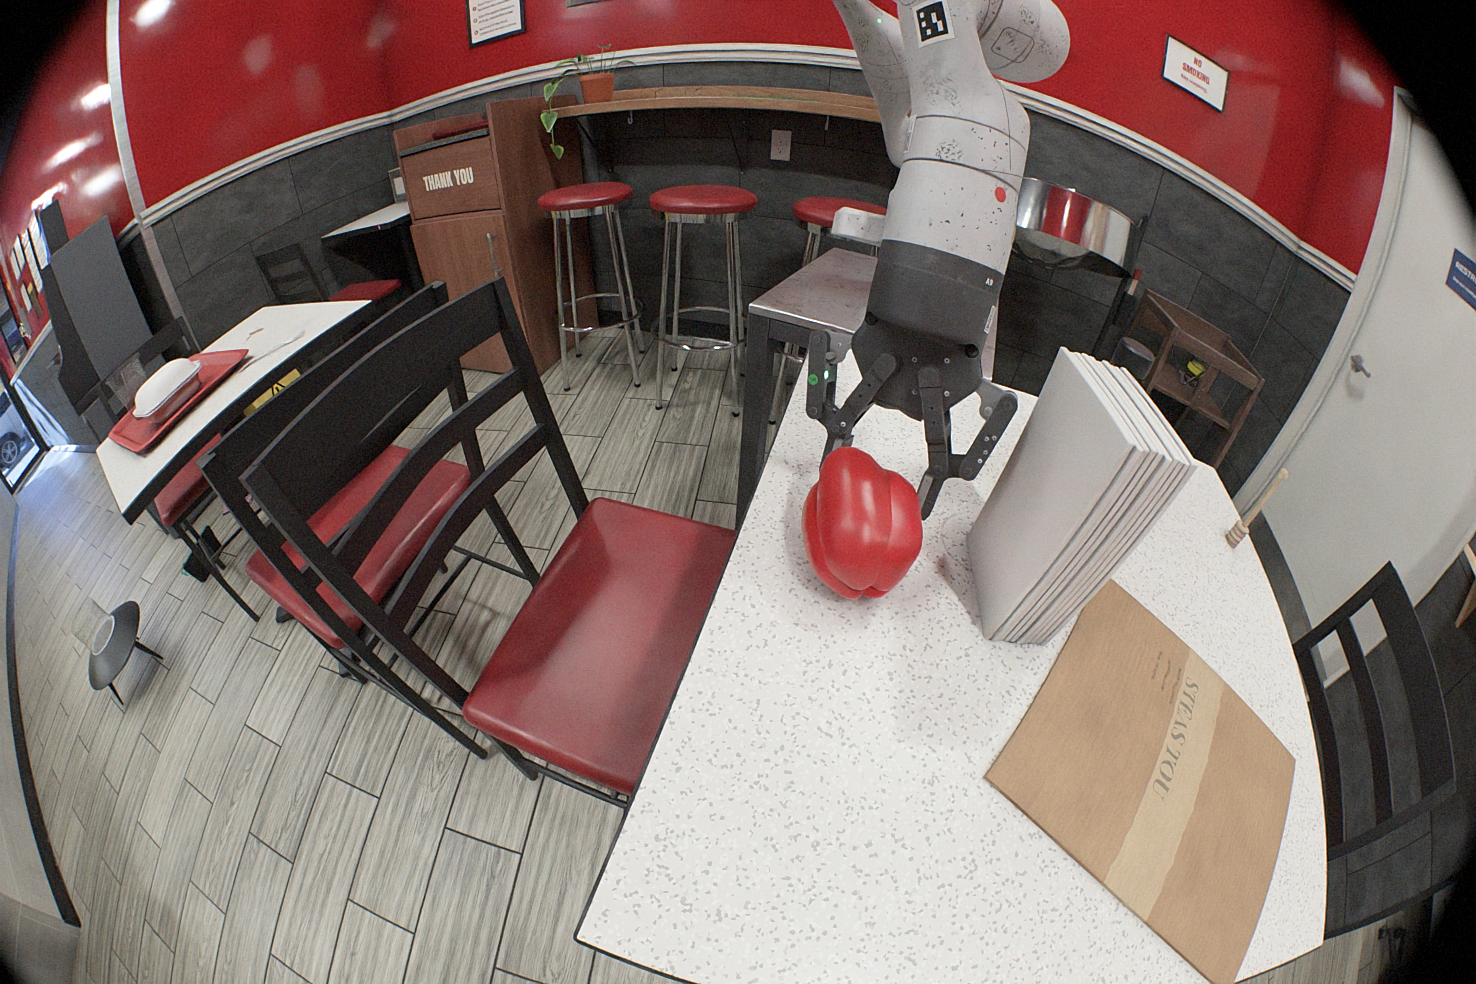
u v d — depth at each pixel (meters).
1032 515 0.241
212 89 0.626
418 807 0.818
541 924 0.692
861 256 0.970
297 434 0.311
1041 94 0.898
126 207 0.595
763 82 1.216
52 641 0.822
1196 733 0.214
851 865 0.198
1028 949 0.155
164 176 0.664
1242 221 0.782
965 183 0.183
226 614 1.083
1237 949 0.102
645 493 1.435
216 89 0.643
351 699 0.963
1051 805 0.204
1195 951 0.117
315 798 0.788
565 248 1.750
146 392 0.442
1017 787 0.214
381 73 1.318
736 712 0.255
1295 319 0.779
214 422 0.493
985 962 0.155
